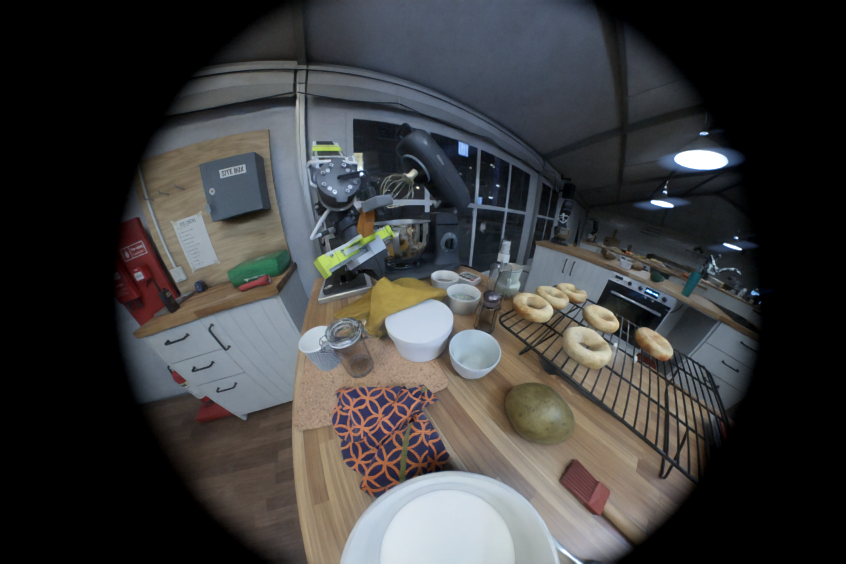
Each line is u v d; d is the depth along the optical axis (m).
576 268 1.217
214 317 0.327
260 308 0.464
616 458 0.079
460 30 0.293
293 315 0.603
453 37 0.336
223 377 0.381
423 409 0.182
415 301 0.272
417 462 0.115
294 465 0.086
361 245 0.242
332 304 0.394
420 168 0.407
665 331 0.770
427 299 0.286
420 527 0.054
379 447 0.130
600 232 4.539
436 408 0.184
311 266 0.905
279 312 0.526
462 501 0.075
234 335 0.403
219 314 0.341
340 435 0.133
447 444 0.141
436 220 0.521
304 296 0.829
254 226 0.531
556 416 0.111
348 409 0.148
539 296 0.267
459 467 0.117
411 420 0.164
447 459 0.121
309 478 0.080
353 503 0.072
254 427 0.486
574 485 0.071
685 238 1.896
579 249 1.383
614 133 0.849
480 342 0.243
